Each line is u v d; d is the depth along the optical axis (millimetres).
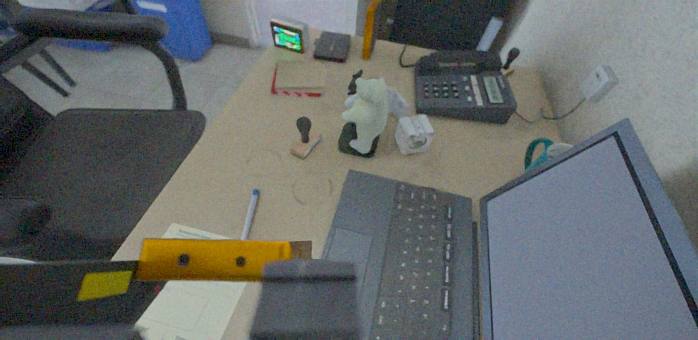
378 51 744
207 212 436
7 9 1280
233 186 467
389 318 357
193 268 125
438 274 396
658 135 407
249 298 370
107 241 663
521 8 985
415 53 753
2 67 778
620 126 300
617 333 231
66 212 675
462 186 506
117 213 690
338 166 510
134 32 733
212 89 1697
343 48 712
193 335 341
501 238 390
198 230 418
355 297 68
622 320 231
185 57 1824
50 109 1499
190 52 1783
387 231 429
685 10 406
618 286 243
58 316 91
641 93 449
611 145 300
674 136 385
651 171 257
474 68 673
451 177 516
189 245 128
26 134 828
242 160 500
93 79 1663
